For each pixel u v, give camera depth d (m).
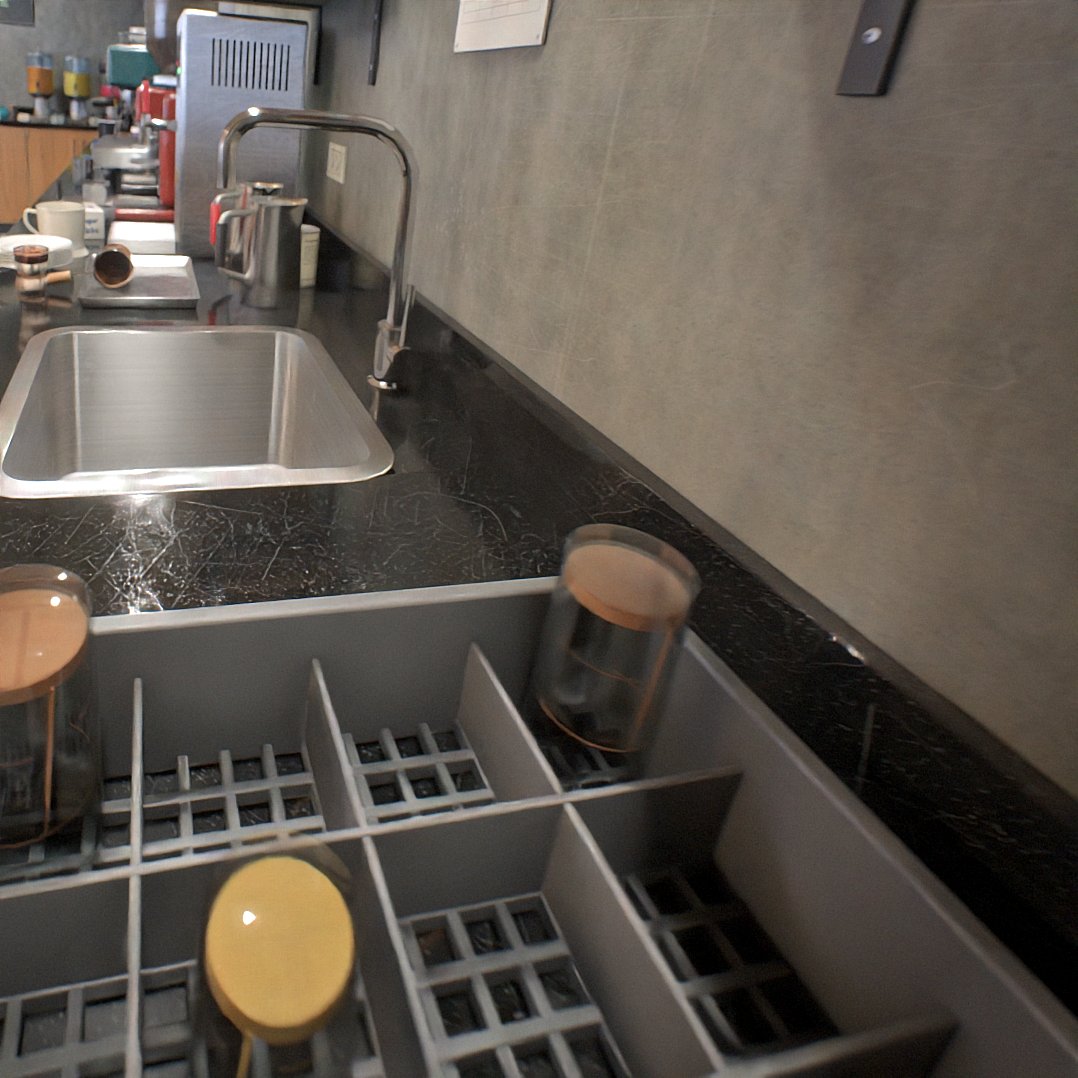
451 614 0.386
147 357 1.054
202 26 1.362
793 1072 0.226
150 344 1.048
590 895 0.289
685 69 0.508
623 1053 0.269
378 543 0.589
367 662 0.385
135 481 0.649
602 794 0.312
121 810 0.347
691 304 0.503
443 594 0.385
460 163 0.871
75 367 1.034
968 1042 0.239
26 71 5.805
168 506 0.618
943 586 0.344
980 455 0.329
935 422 0.348
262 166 1.476
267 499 0.640
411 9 1.031
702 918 0.319
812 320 0.411
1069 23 0.297
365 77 1.247
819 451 0.407
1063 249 0.299
